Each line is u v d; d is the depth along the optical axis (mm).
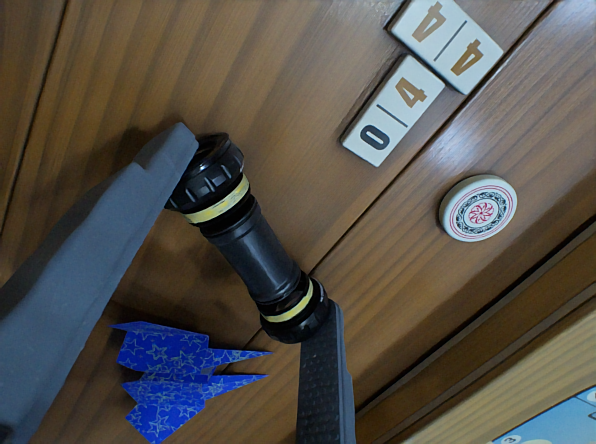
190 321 245
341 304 244
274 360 274
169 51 152
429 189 197
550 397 236
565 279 210
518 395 232
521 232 217
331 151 181
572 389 231
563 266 215
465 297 246
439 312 253
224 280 226
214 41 151
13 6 141
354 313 250
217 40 151
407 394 275
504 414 245
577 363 215
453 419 244
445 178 193
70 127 168
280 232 208
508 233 217
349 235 212
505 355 222
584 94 171
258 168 184
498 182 187
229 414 312
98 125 168
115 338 251
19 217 193
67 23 144
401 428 265
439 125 177
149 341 235
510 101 172
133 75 157
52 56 151
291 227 206
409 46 149
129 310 236
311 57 157
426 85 158
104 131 170
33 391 64
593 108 175
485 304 251
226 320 247
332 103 168
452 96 169
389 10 148
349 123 174
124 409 301
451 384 246
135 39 149
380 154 175
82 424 312
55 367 68
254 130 173
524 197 203
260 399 302
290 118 171
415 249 220
